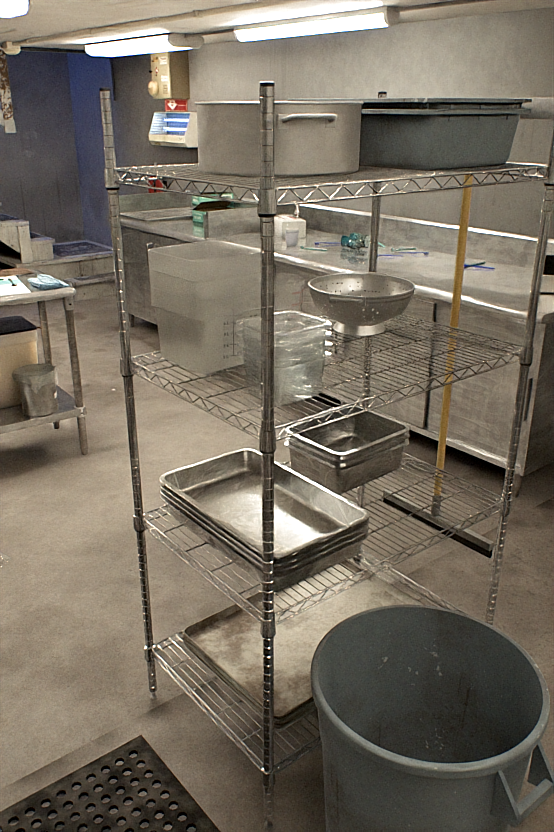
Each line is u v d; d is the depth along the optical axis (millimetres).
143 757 2122
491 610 2320
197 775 2079
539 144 3773
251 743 2183
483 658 1796
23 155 7481
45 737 2203
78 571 2988
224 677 2088
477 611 2752
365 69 4528
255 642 2219
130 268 5883
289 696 2017
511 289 3518
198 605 2785
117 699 2344
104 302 7060
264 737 1803
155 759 2122
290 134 1475
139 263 5749
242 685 2022
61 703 2329
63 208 7902
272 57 5139
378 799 1496
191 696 2119
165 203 6179
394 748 1983
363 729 1924
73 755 2143
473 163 1749
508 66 3800
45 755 2143
